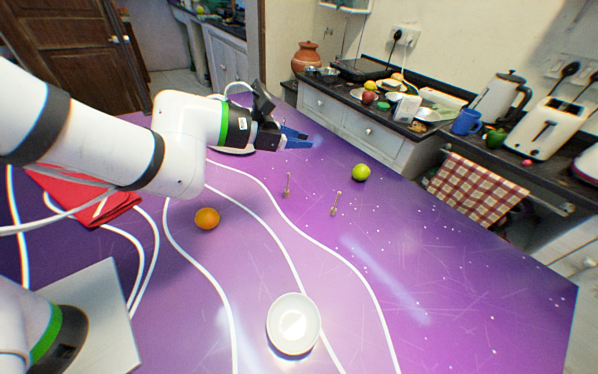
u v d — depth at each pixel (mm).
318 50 2012
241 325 500
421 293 592
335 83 1346
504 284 633
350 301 560
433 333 525
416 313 554
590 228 777
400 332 520
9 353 282
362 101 1149
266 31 1738
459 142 975
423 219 785
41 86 245
